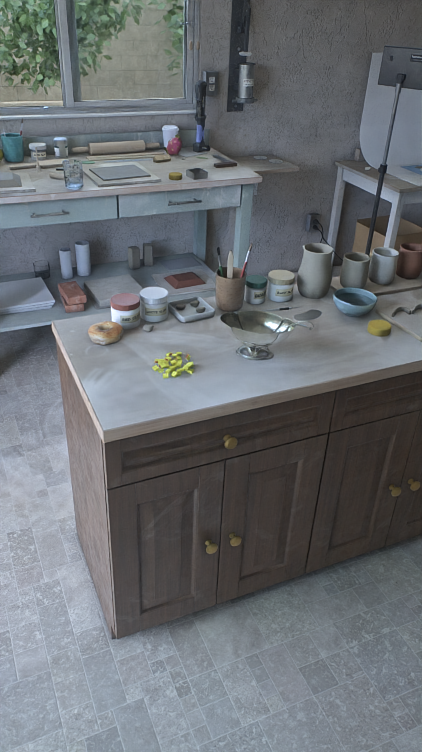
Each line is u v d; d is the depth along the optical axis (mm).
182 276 3429
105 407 1425
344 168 3864
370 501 1953
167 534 1645
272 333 1555
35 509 2311
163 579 1733
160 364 1563
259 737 1653
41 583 2035
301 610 1985
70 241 3546
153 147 3365
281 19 3395
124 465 1470
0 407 2840
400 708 1735
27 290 3199
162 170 3066
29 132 3174
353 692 1766
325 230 4221
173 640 1879
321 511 1868
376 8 3580
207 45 3307
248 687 1765
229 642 1880
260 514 1760
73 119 3226
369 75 3717
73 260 3610
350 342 1728
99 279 3348
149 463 1495
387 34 3686
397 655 1868
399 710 1730
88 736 1640
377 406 1733
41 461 2537
